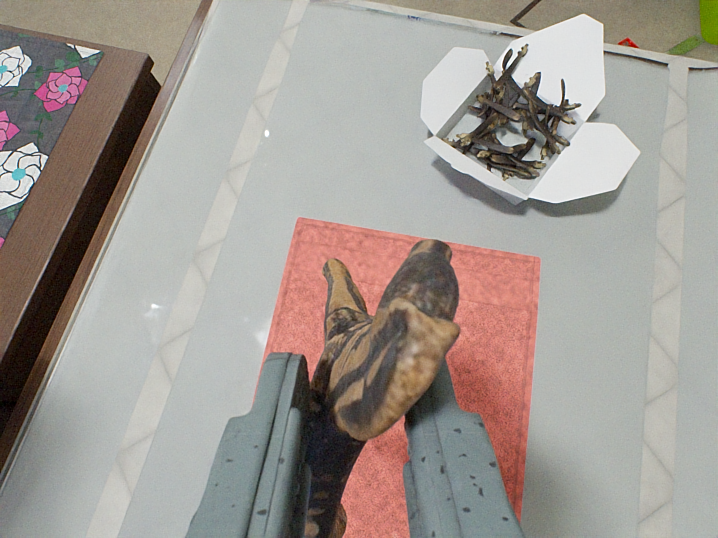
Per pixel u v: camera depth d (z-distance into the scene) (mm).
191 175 505
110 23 1253
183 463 414
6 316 521
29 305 528
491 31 555
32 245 547
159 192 500
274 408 85
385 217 483
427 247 84
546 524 391
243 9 576
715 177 487
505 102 485
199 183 502
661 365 429
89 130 595
